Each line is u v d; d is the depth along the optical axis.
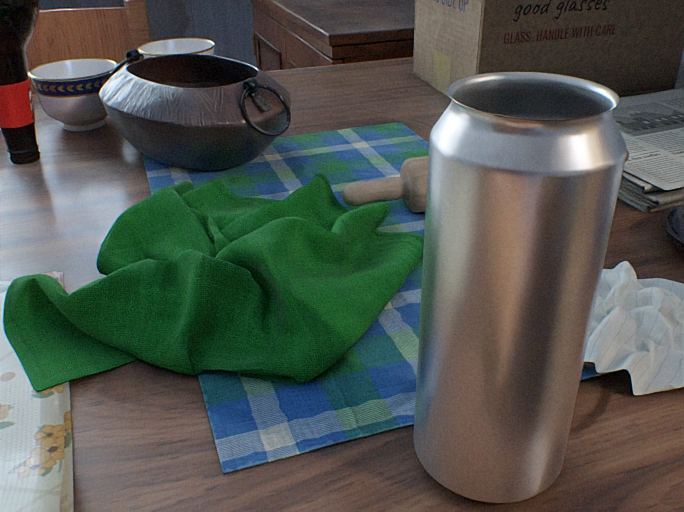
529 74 0.253
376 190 0.512
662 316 0.385
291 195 0.477
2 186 0.593
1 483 0.292
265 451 0.315
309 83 0.869
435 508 0.287
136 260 0.456
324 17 1.096
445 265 0.242
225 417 0.336
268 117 0.576
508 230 0.220
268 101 0.577
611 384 0.354
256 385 0.356
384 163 0.624
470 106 0.260
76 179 0.604
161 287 0.383
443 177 0.229
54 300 0.376
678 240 0.461
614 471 0.303
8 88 0.597
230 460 0.311
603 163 0.213
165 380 0.362
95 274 0.460
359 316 0.384
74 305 0.372
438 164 0.231
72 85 0.676
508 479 0.272
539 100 0.259
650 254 0.473
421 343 0.275
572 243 0.222
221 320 0.378
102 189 0.584
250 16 2.008
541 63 0.748
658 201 0.523
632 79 0.793
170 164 0.612
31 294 0.392
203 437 0.325
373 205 0.487
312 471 0.306
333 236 0.426
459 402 0.261
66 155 0.657
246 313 0.382
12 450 0.314
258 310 0.383
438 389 0.268
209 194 0.527
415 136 0.687
